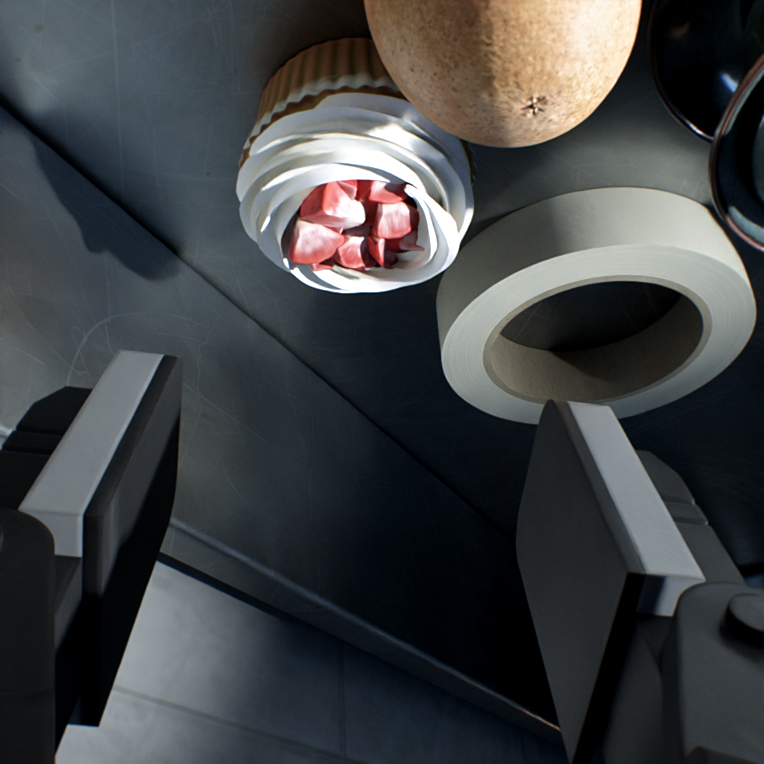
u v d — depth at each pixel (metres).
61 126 0.280
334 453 0.384
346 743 0.377
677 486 0.102
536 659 0.522
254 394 0.343
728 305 0.328
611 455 0.097
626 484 0.092
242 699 0.328
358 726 0.389
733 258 0.318
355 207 0.250
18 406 0.239
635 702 0.077
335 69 0.248
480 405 0.375
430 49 0.188
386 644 0.383
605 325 0.377
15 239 0.257
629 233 0.301
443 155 0.249
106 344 0.278
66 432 0.087
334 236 0.253
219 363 0.329
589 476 0.093
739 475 0.495
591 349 0.390
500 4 0.179
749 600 0.072
